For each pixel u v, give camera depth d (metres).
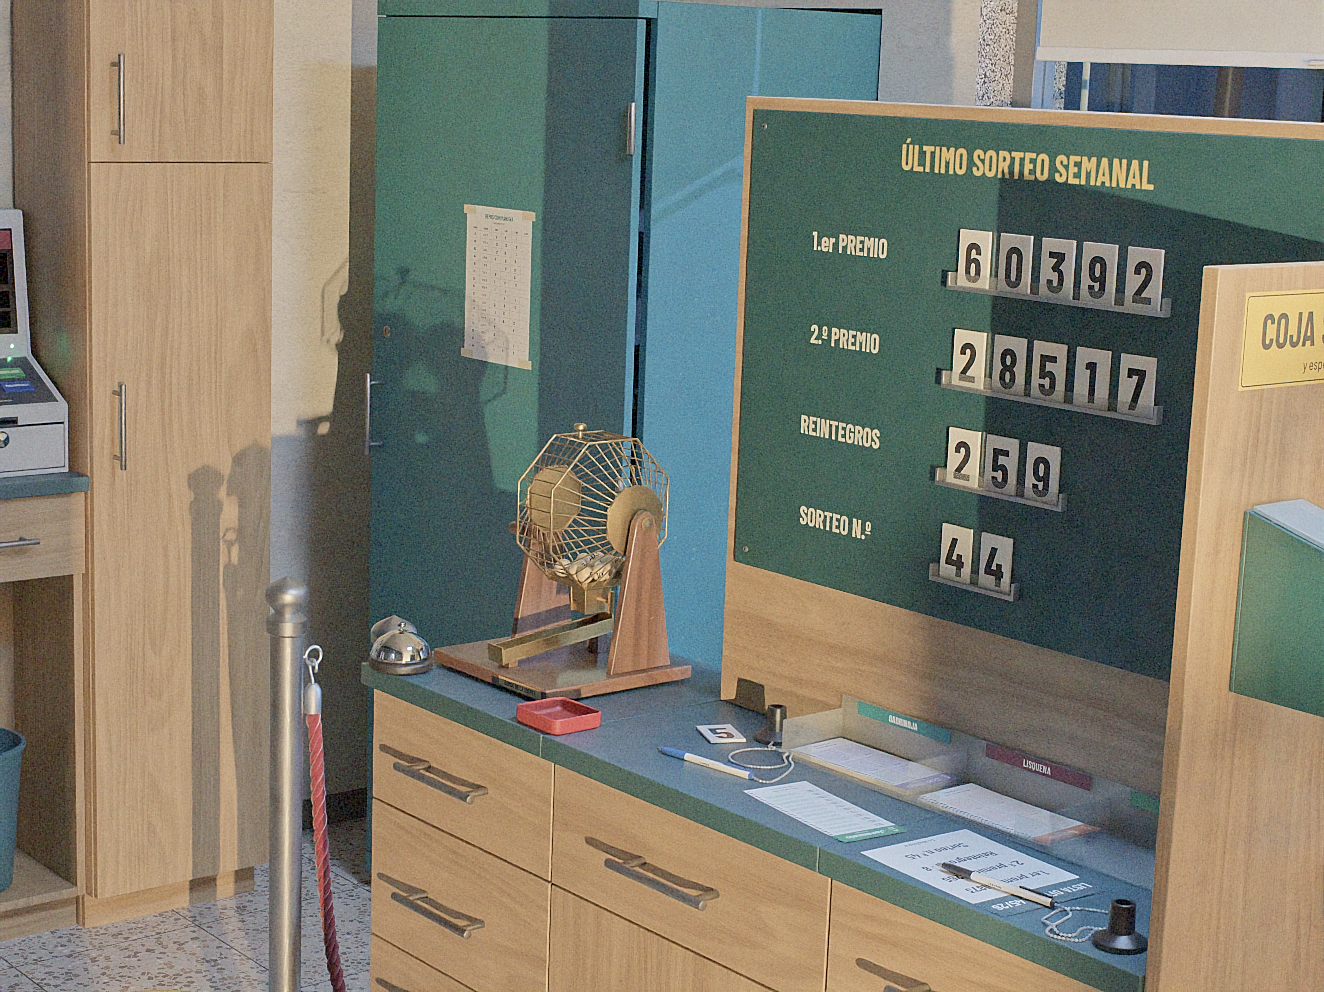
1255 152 2.209
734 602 2.870
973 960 2.238
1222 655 2.018
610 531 2.912
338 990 3.544
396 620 3.234
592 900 2.713
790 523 2.770
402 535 4.708
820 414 2.712
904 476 2.615
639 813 2.628
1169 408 2.317
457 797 2.837
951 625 2.585
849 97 4.333
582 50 4.107
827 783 2.581
